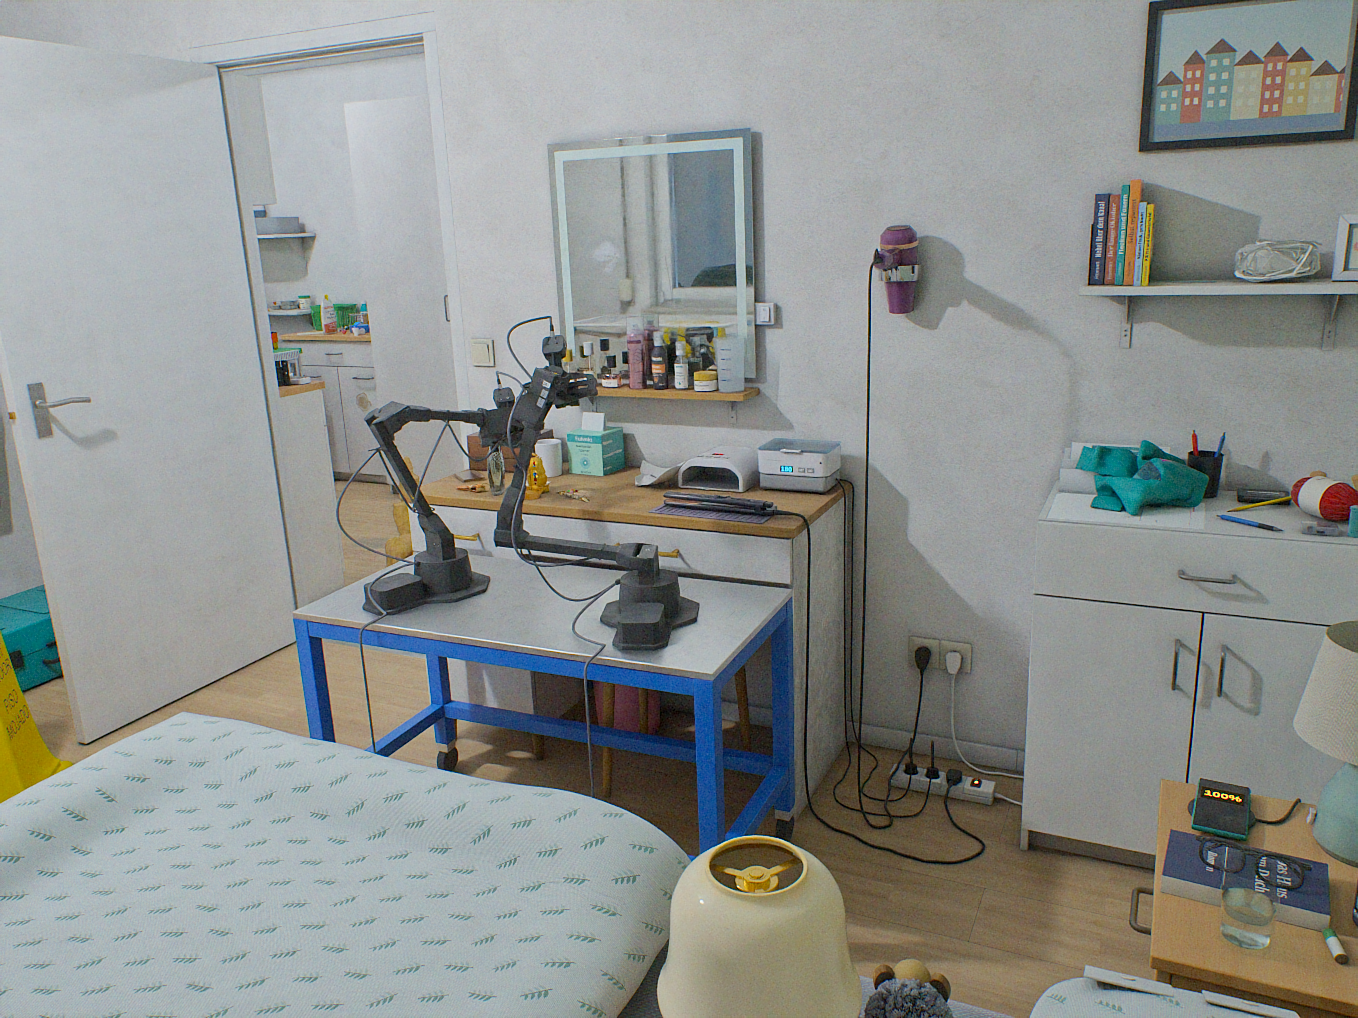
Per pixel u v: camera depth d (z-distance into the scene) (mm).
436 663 2801
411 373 5709
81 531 3066
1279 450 2337
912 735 2885
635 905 1352
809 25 2538
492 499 2741
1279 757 2130
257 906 1390
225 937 1331
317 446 4201
